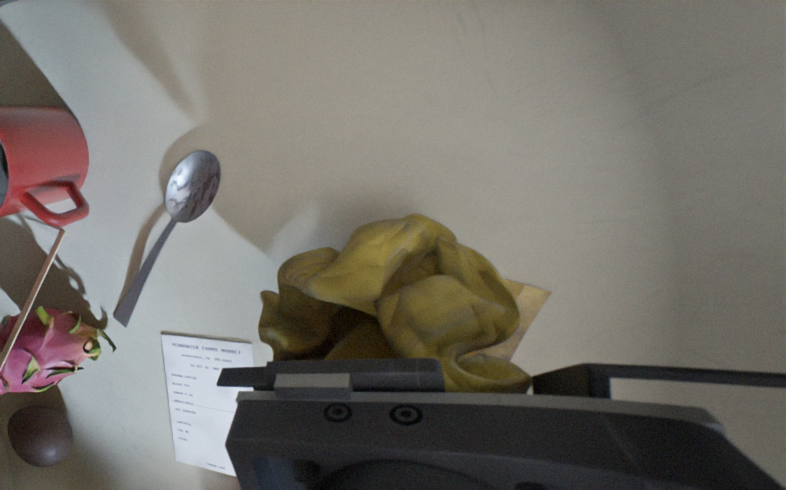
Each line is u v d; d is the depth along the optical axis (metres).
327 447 0.144
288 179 0.338
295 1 0.304
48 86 0.415
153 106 0.372
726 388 0.274
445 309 0.207
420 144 0.293
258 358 0.392
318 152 0.323
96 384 0.496
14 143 0.340
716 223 0.257
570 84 0.259
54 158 0.374
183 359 0.427
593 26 0.253
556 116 0.264
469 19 0.268
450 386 0.209
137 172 0.396
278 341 0.299
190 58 0.347
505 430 0.129
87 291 0.463
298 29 0.307
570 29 0.255
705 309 0.267
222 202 0.367
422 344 0.216
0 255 0.509
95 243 0.441
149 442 0.482
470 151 0.283
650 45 0.249
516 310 0.206
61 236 0.451
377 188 0.312
